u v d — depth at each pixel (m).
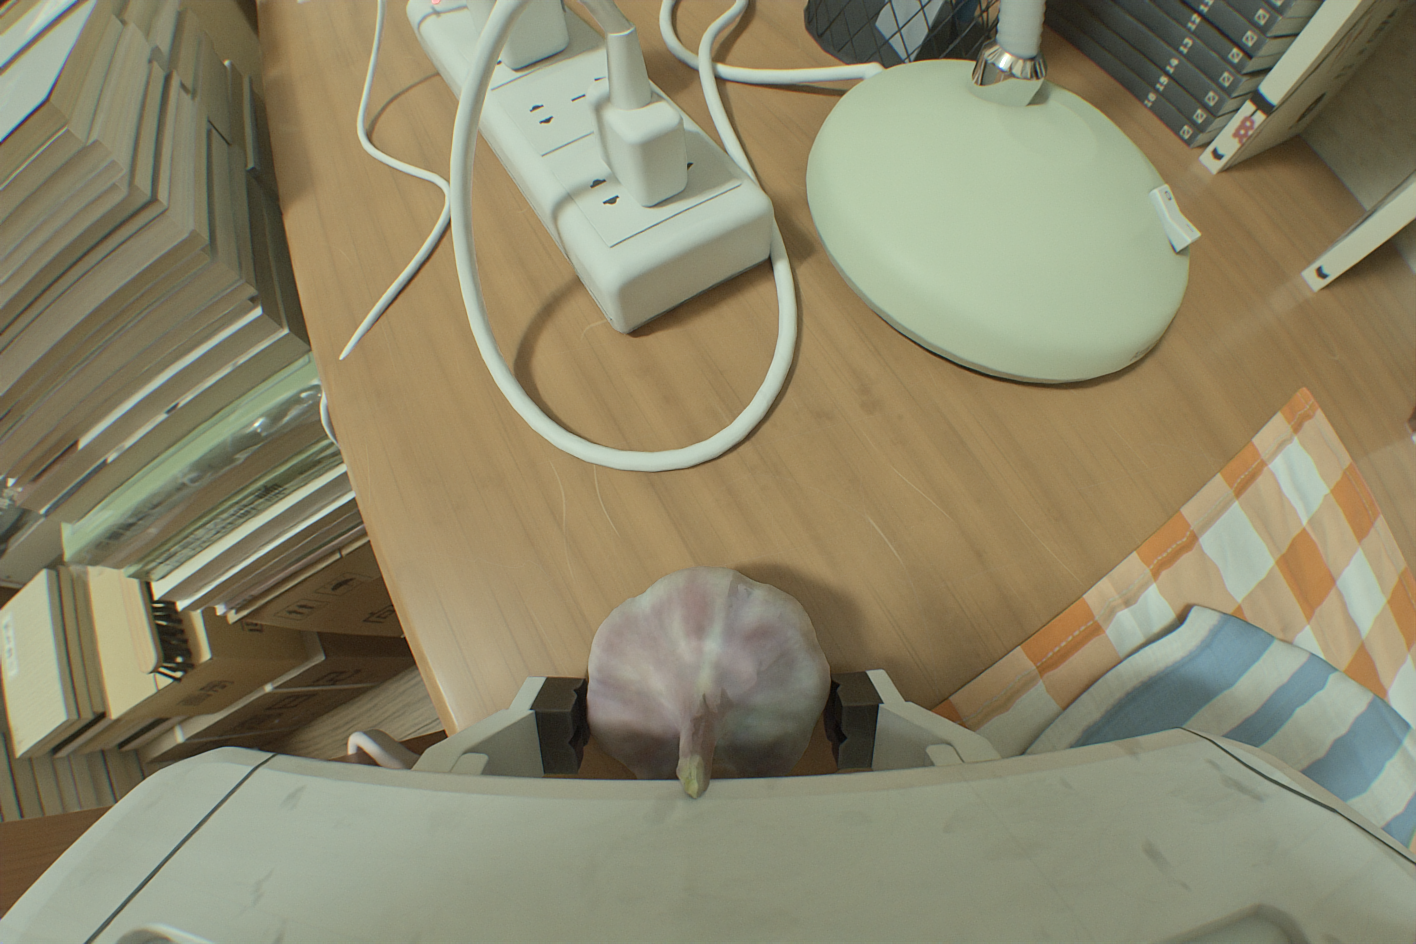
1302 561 0.143
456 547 0.154
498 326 0.175
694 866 0.061
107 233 0.157
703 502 0.156
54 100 0.107
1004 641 0.142
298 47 0.245
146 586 0.450
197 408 0.245
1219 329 0.171
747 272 0.179
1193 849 0.053
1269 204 0.193
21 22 0.154
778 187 0.190
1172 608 0.141
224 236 0.211
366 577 0.443
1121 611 0.142
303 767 0.075
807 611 0.146
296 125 0.218
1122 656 0.138
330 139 0.212
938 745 0.093
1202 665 0.124
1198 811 0.059
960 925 0.050
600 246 0.145
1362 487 0.149
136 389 0.220
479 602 0.149
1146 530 0.149
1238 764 0.065
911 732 0.102
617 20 0.104
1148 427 0.159
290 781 0.071
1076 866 0.055
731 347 0.170
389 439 0.164
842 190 0.156
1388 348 0.170
